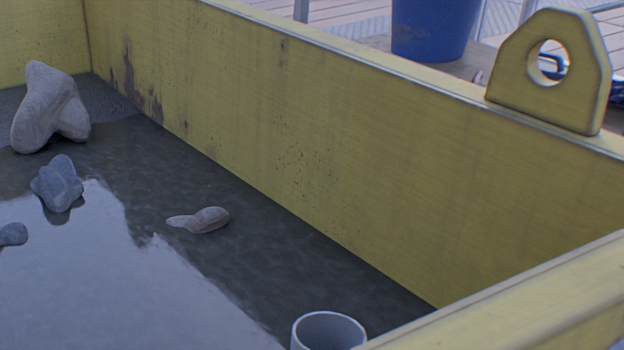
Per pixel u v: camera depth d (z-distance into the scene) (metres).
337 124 0.954
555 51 3.066
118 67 1.481
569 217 0.702
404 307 0.893
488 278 0.809
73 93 1.323
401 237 0.910
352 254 0.996
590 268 0.505
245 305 0.906
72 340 0.858
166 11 1.253
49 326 0.881
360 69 0.889
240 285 0.942
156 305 0.911
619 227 0.662
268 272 0.965
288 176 1.080
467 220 0.811
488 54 2.272
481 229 0.798
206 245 1.025
